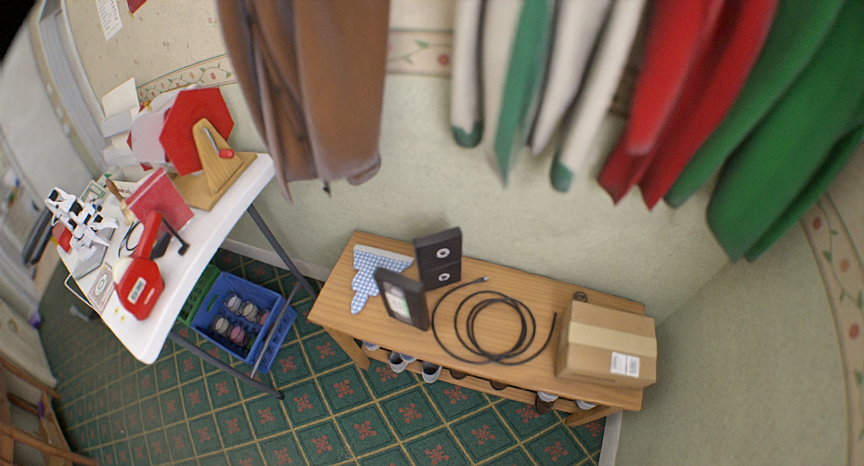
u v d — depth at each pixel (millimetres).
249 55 318
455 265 747
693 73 302
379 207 815
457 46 323
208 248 526
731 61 232
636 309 792
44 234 559
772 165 265
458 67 351
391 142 620
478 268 841
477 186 667
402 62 458
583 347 640
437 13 370
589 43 282
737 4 169
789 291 371
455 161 625
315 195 840
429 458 987
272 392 984
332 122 421
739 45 207
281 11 274
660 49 243
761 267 465
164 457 827
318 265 1228
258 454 928
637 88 297
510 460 991
